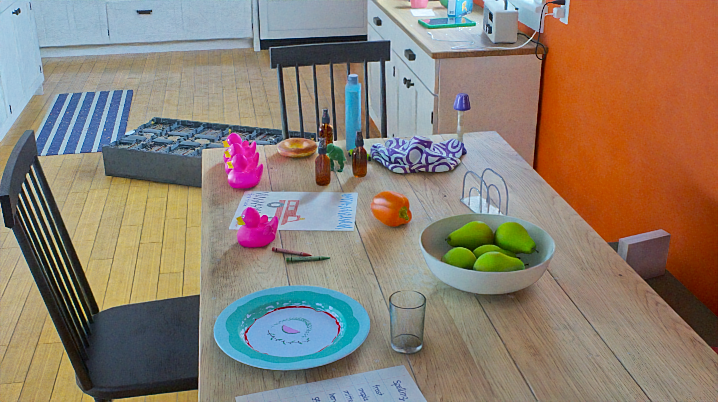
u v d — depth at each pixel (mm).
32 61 5277
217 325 1425
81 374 1792
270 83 5785
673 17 2339
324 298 1514
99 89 5681
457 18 3710
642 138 2569
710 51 2172
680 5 2298
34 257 1663
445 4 3986
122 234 3566
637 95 2581
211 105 5311
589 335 1432
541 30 3296
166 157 4038
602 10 2774
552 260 1690
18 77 4888
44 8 6332
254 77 5936
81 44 6475
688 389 1288
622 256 2197
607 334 1434
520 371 1339
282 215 1900
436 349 1396
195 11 6531
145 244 3476
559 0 3049
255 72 6066
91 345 1969
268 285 1602
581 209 3064
